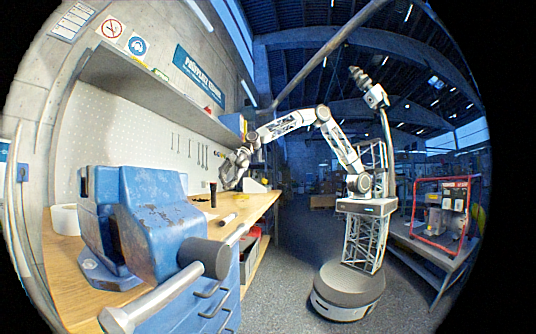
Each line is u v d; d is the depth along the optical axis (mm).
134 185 107
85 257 108
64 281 52
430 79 4449
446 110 5023
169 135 1089
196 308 260
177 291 66
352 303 540
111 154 624
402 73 6159
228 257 115
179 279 73
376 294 506
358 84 736
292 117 829
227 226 410
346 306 553
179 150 1209
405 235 833
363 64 6655
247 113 2530
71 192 402
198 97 1530
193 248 106
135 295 99
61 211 153
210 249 104
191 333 213
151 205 116
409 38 2382
